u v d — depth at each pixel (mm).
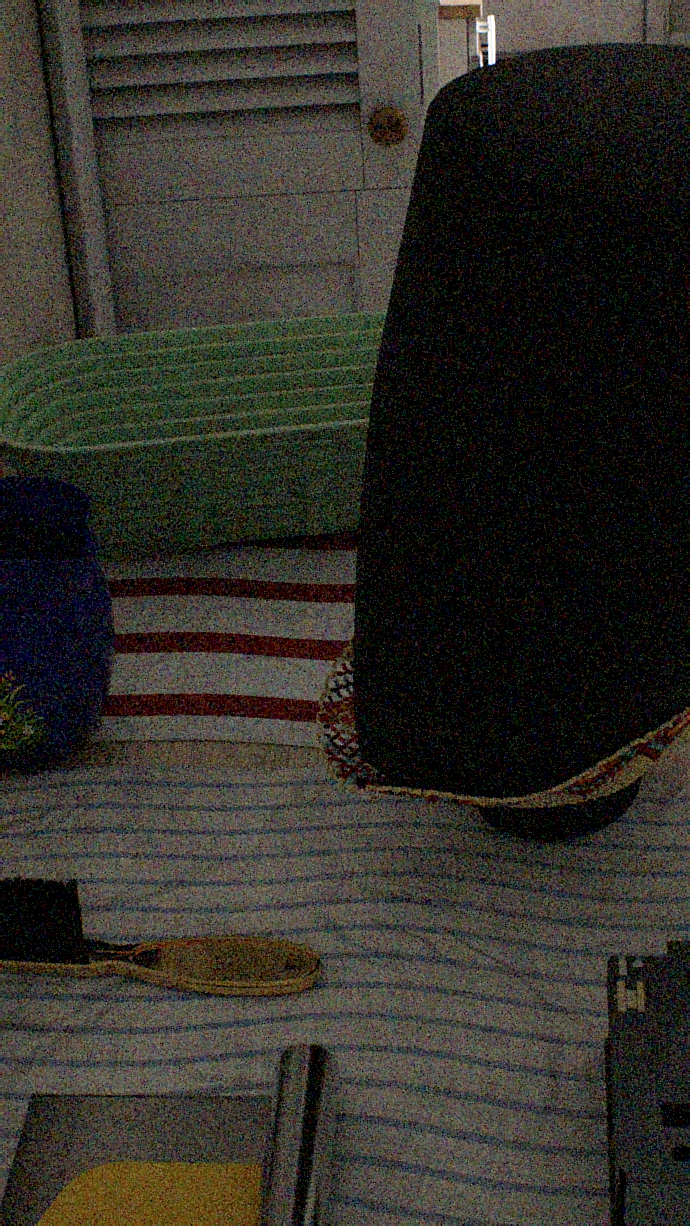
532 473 557
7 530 832
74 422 1044
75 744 818
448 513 582
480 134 550
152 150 1416
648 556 572
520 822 733
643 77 619
